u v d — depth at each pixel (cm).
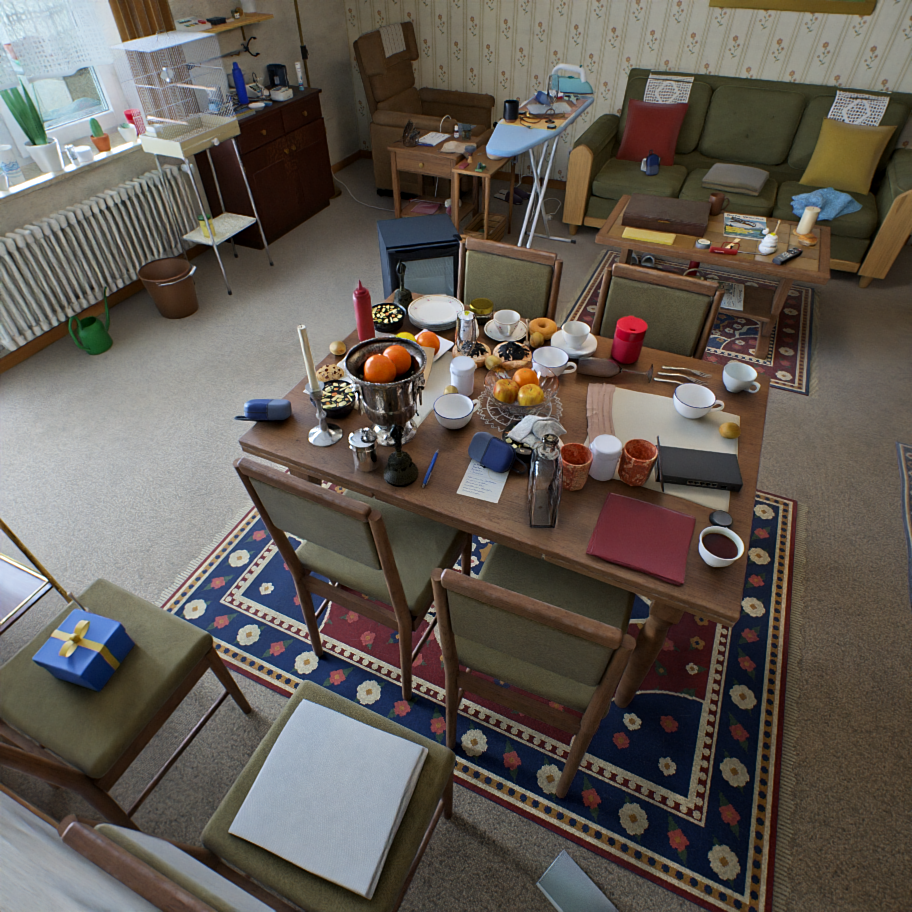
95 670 136.3
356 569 162.4
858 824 159.9
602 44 406.9
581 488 144.5
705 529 128.1
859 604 207.9
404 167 385.2
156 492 247.7
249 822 117.9
